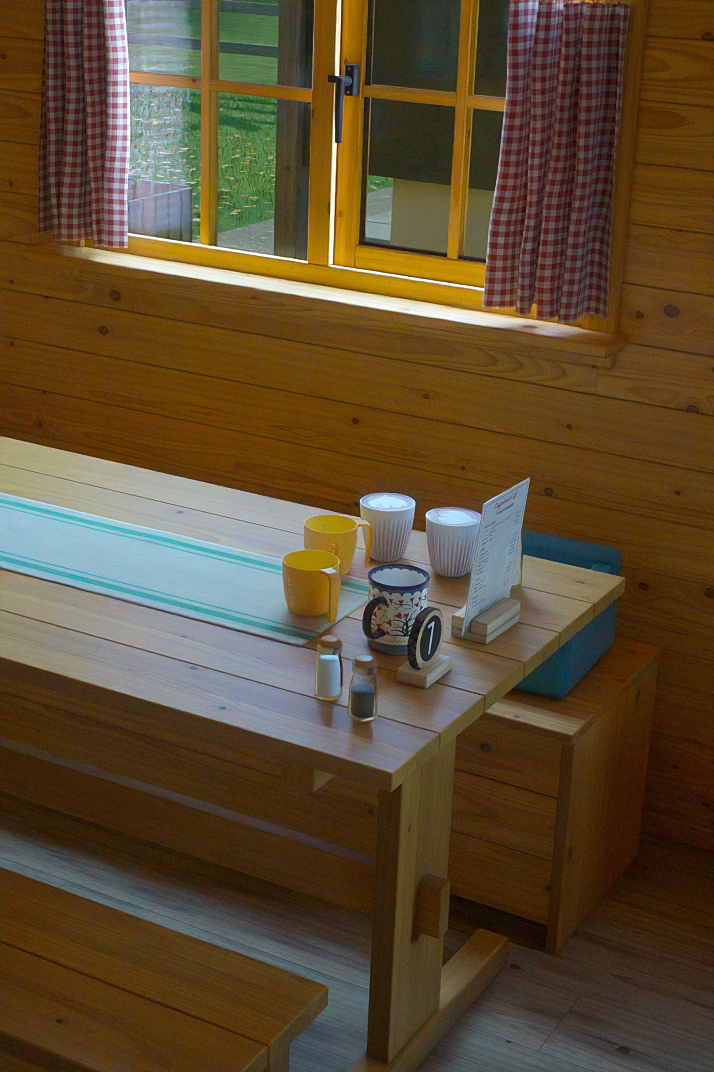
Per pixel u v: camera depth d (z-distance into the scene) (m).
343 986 3.086
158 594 2.748
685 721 3.516
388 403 3.640
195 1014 2.251
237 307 3.754
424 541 3.012
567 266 3.231
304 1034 2.956
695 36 3.119
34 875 3.385
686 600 3.439
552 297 3.293
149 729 3.533
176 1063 2.159
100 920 2.442
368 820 3.328
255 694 2.433
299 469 3.796
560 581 2.865
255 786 3.441
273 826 2.895
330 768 2.281
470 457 3.582
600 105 3.173
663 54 3.155
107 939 2.400
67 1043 2.188
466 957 3.077
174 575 2.823
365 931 3.248
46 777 3.088
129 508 3.110
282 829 2.887
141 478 3.264
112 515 3.074
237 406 3.828
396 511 2.863
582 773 3.126
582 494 3.483
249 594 2.761
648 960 3.196
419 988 2.846
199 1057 2.171
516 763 3.129
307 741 2.308
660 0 3.131
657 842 3.587
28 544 2.926
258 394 3.792
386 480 3.696
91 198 3.733
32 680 2.497
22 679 2.506
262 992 2.300
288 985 2.316
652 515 3.423
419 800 2.690
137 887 3.358
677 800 3.577
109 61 3.605
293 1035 2.254
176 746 3.511
